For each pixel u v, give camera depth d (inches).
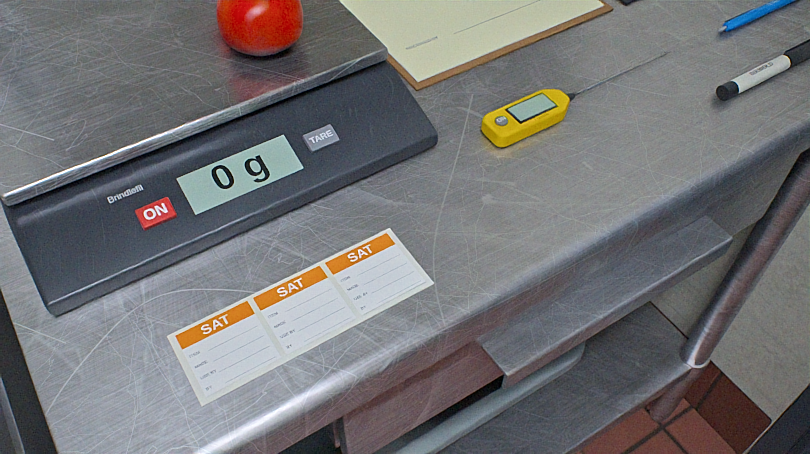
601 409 44.61
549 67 25.79
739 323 45.93
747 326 45.43
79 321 19.00
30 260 18.97
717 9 28.10
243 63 22.42
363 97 22.81
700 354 45.40
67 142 20.16
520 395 39.70
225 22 21.39
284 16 21.36
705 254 25.81
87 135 20.35
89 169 19.81
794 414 45.11
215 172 20.87
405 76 25.26
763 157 23.48
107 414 17.35
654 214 21.74
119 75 22.02
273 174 21.14
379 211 21.46
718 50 26.46
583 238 20.86
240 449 17.13
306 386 17.84
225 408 17.46
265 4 21.03
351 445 23.05
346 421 21.66
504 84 25.19
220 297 19.50
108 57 22.58
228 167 21.00
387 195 21.87
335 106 22.50
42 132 20.42
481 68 25.74
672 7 28.18
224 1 21.29
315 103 22.43
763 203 29.95
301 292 19.52
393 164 22.70
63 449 16.80
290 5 21.47
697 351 45.36
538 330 23.76
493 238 20.83
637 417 53.59
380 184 22.16
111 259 19.33
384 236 20.76
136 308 19.27
